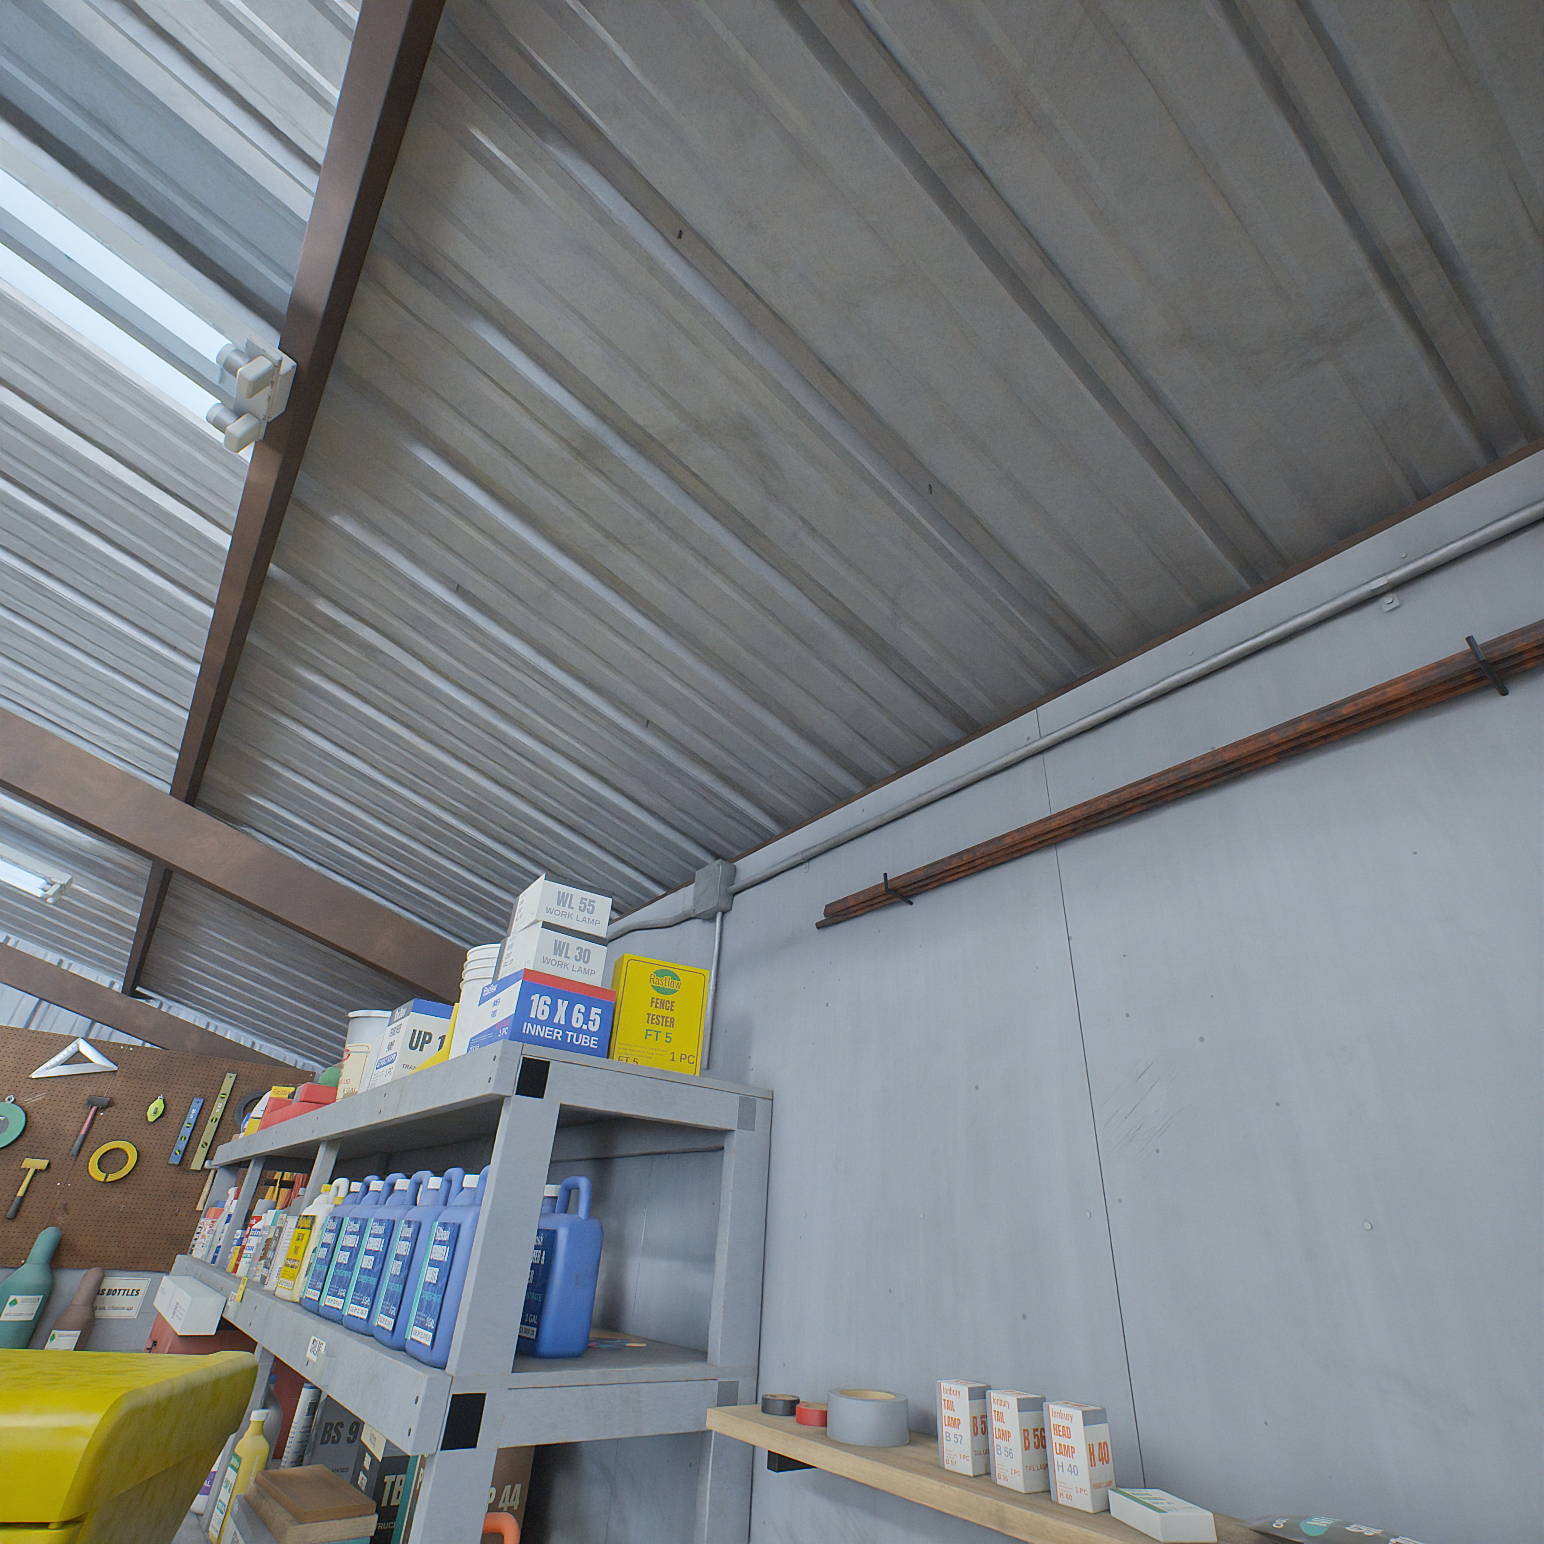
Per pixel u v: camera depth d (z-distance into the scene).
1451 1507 0.723
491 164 1.075
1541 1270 0.731
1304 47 0.830
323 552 1.720
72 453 1.679
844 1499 1.208
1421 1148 0.828
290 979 4.278
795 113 0.952
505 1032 1.438
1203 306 0.997
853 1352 1.290
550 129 1.041
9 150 1.120
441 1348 1.200
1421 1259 0.798
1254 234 0.934
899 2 0.857
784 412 1.233
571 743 2.027
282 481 1.516
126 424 1.581
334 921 2.831
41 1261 4.404
